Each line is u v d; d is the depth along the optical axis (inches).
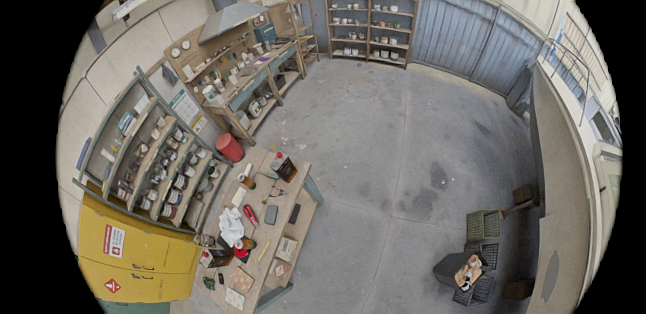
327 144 85.08
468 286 29.35
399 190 69.54
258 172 37.97
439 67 125.02
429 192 67.55
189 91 51.99
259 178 37.87
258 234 30.52
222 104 57.65
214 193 68.66
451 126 87.63
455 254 45.35
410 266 51.42
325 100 104.21
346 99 103.48
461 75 119.39
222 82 65.55
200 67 49.16
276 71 115.04
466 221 57.46
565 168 14.94
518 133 82.19
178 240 40.17
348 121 92.78
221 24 39.24
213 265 21.16
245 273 25.10
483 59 92.86
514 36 52.67
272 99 98.50
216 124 76.29
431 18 87.84
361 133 87.61
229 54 66.10
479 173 69.27
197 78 53.18
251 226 31.45
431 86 110.51
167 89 39.33
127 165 25.15
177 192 49.03
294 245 49.56
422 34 105.23
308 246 59.15
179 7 22.78
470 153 76.42
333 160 79.83
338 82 115.05
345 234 61.26
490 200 60.25
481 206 59.70
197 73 48.12
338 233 61.64
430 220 60.72
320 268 54.06
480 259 34.64
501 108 98.38
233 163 82.63
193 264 47.21
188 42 38.36
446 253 51.62
